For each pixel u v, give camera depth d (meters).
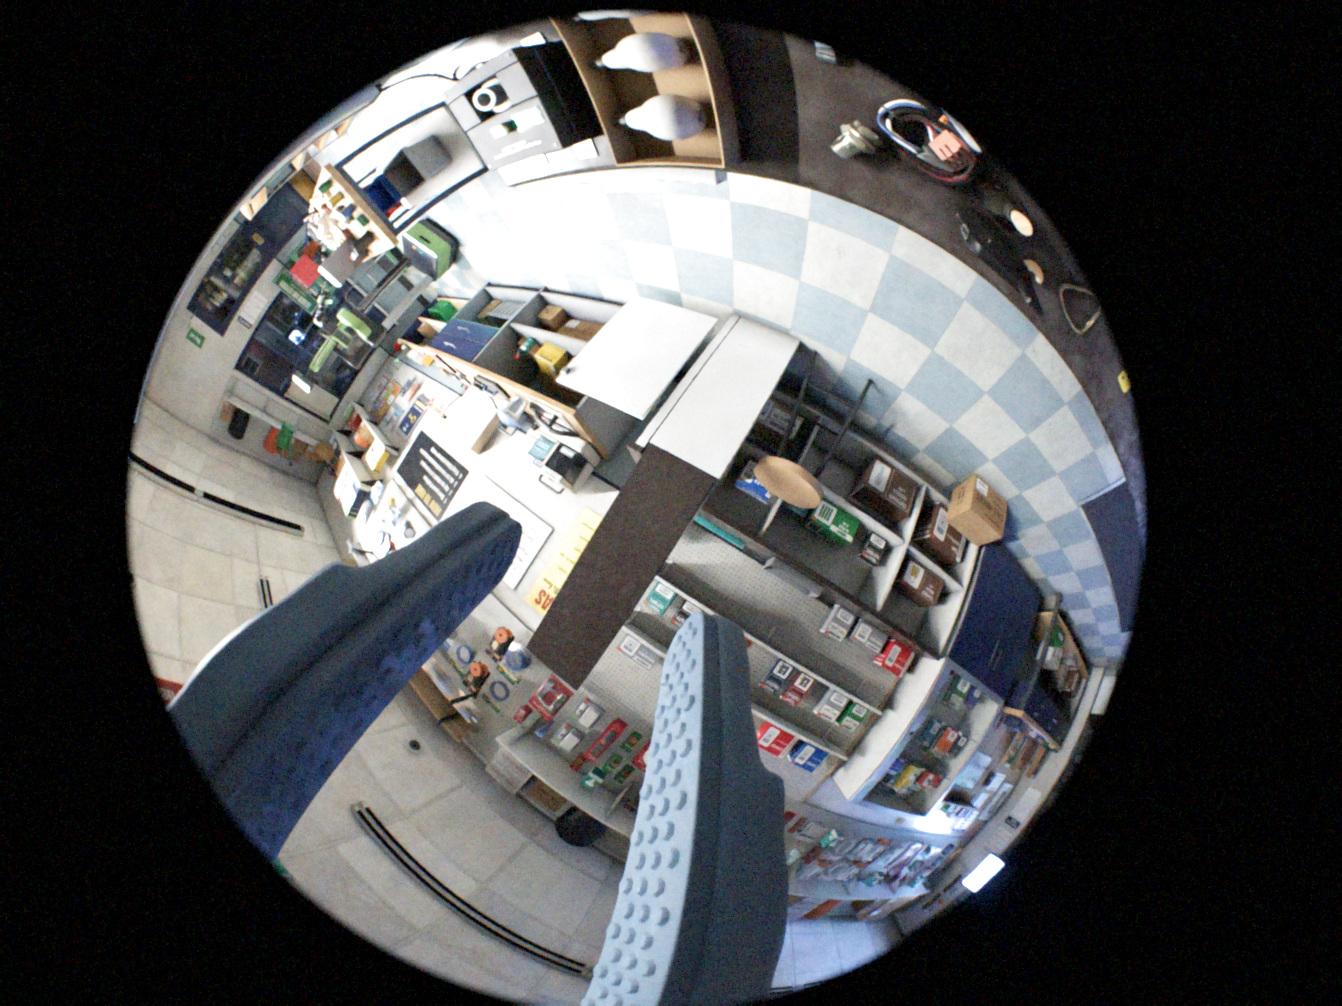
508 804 1.447
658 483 1.216
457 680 1.902
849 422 1.130
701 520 1.684
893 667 1.232
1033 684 0.567
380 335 1.835
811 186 0.146
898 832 0.847
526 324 2.021
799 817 1.182
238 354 1.118
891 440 1.338
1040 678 0.742
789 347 1.228
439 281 2.549
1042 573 0.777
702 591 1.726
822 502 1.456
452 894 0.460
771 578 1.658
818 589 1.328
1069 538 0.470
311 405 2.613
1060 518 0.512
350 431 3.104
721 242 0.958
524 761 1.398
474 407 2.338
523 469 2.206
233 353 1.029
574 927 0.563
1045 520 0.631
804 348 1.256
